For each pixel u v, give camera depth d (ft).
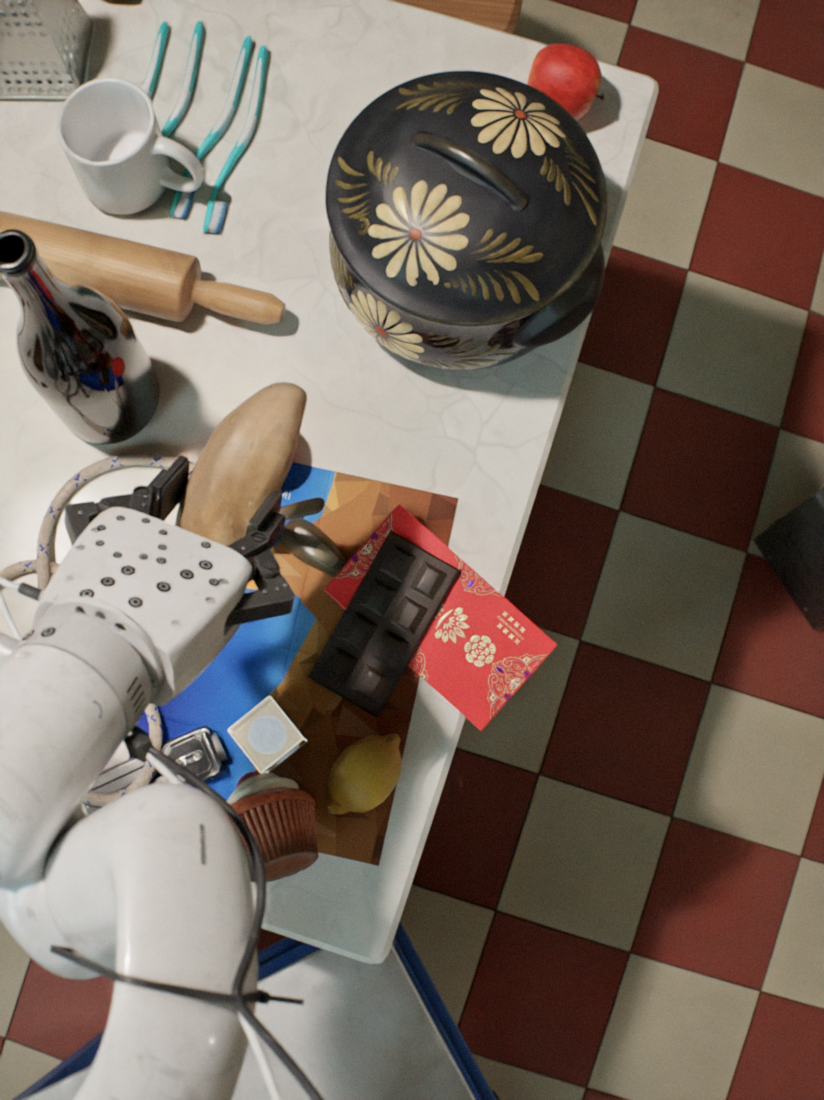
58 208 3.577
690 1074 5.694
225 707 3.319
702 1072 5.696
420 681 3.337
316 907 3.228
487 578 3.388
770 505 6.197
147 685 2.214
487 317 3.038
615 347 6.339
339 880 3.242
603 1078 5.691
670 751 5.974
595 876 5.865
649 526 6.172
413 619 3.294
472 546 3.404
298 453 3.447
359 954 3.207
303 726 3.311
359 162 3.057
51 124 3.628
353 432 3.459
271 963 5.088
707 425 6.269
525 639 3.312
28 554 3.391
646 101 3.654
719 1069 5.698
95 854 1.891
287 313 3.520
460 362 3.299
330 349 3.502
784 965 5.789
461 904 5.838
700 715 6.006
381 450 3.450
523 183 2.987
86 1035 5.709
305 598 3.373
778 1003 5.756
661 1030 5.733
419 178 2.986
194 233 3.564
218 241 3.559
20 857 1.918
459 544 3.404
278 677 3.334
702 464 6.232
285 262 3.549
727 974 5.782
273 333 3.509
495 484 3.435
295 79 3.657
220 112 3.636
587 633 6.075
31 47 3.404
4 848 1.900
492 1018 5.742
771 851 5.888
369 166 3.028
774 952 5.801
